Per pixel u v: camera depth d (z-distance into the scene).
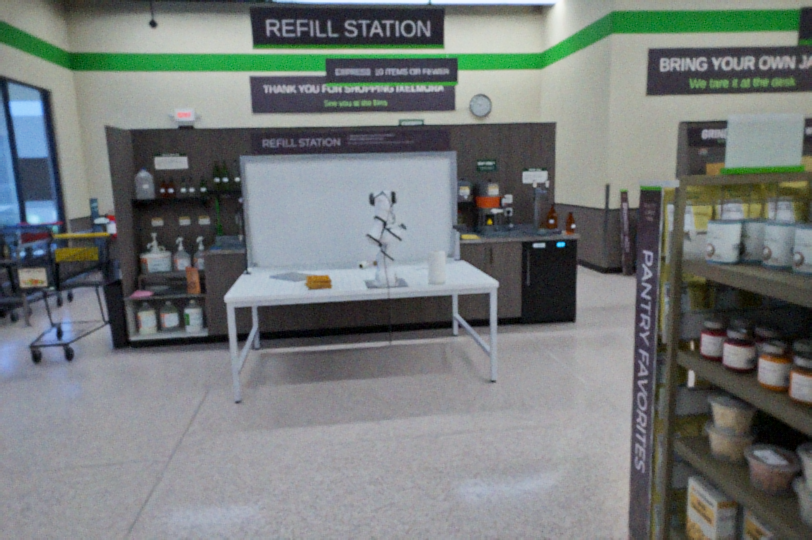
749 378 1.415
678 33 7.995
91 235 5.752
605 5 8.043
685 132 6.212
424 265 4.973
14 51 7.880
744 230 1.501
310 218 5.164
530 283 5.697
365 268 4.875
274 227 5.133
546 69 10.268
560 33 9.598
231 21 9.757
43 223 7.458
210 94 9.897
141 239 5.757
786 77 8.268
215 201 5.816
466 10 10.201
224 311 5.372
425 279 4.330
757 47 8.145
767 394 1.309
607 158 8.163
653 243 1.671
